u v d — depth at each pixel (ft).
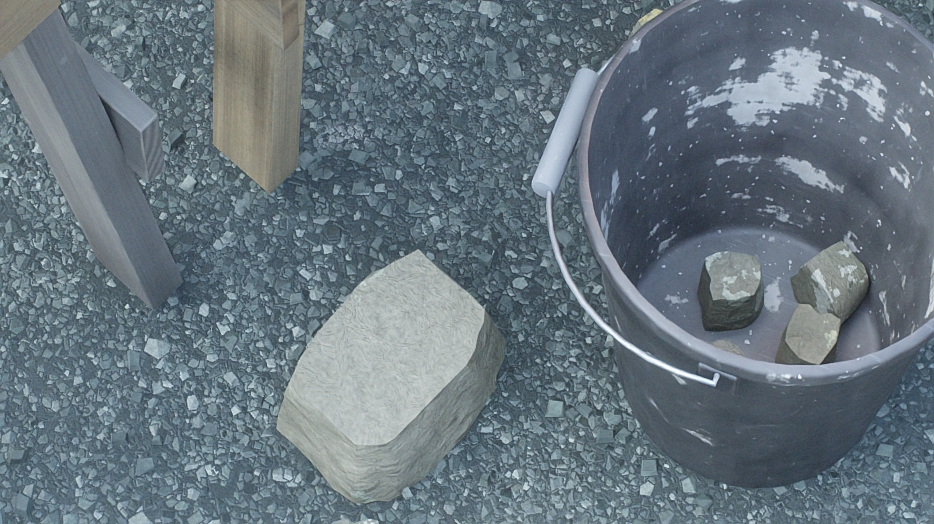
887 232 7.207
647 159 7.112
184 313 7.391
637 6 7.874
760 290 7.309
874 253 7.299
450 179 7.585
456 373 7.070
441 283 7.186
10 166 7.598
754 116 7.183
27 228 7.507
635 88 6.865
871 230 7.270
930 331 6.391
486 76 7.757
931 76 6.789
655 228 7.352
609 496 7.157
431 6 7.865
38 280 7.432
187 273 7.448
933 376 7.333
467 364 7.091
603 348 7.359
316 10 7.853
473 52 7.794
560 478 7.179
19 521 7.102
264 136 7.408
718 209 7.445
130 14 7.838
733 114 7.169
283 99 7.315
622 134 6.916
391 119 7.686
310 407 7.034
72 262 7.460
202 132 7.658
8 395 7.270
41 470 7.170
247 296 7.418
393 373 7.064
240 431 7.230
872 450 7.229
